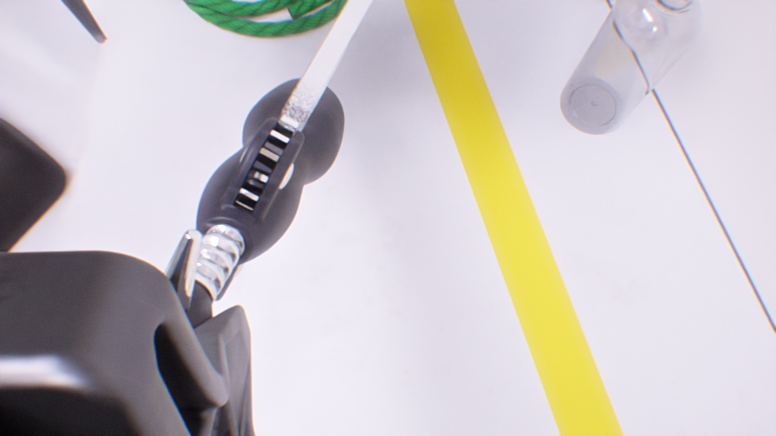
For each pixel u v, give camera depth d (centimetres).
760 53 28.7
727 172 33.2
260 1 37.9
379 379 31.5
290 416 30.8
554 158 35.9
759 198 31.4
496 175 35.4
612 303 33.1
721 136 32.8
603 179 35.5
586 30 38.9
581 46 38.5
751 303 33.3
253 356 31.7
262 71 37.3
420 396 31.3
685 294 33.4
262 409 30.9
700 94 33.5
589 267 33.8
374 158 35.6
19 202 31.9
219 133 35.9
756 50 28.8
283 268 33.3
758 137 30.3
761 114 29.6
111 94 36.5
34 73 36.9
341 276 33.3
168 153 35.4
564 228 34.5
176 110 36.3
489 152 35.9
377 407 31.1
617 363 32.1
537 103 37.1
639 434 31.0
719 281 33.7
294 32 37.7
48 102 36.2
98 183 34.7
